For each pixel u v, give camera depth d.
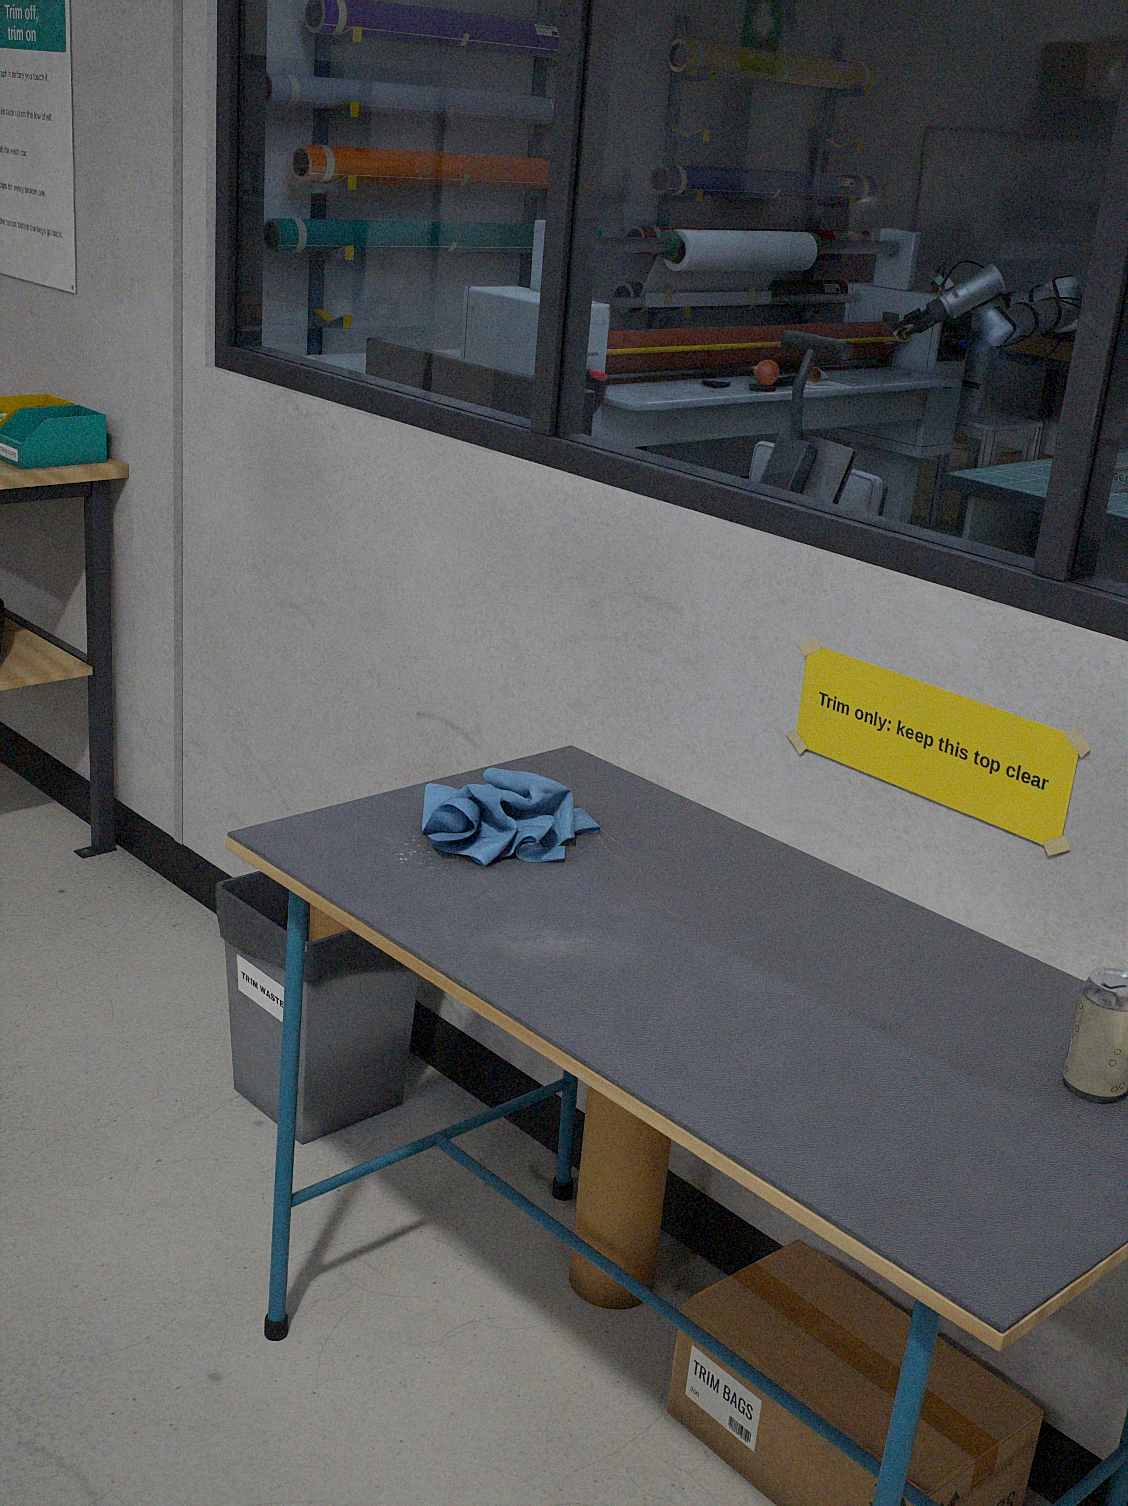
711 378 5.405
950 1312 1.444
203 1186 2.741
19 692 4.184
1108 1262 1.518
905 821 2.225
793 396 2.601
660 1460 2.262
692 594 2.433
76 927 3.527
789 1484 2.175
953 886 2.188
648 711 2.545
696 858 2.247
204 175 3.154
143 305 3.403
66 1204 2.670
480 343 4.938
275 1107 2.907
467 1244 2.656
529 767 2.506
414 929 1.993
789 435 2.686
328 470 3.038
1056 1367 2.210
